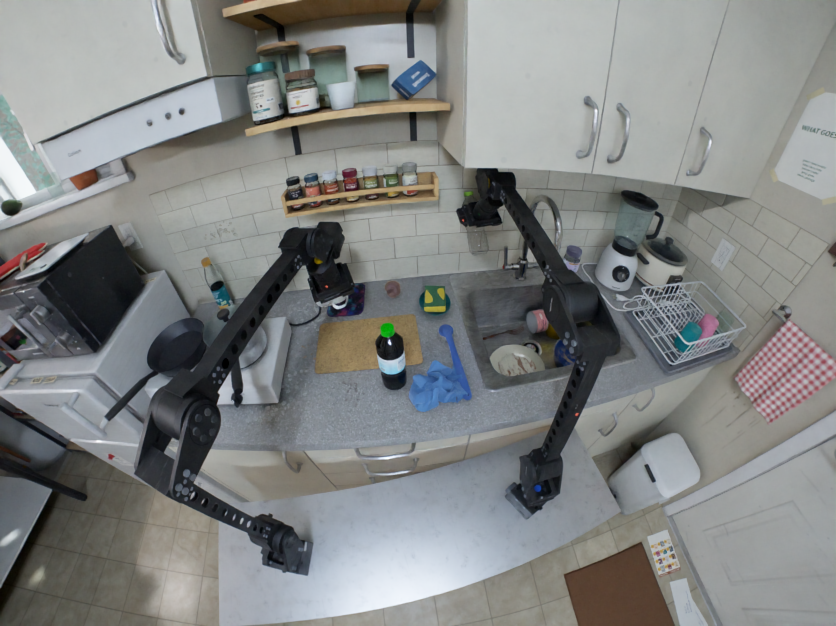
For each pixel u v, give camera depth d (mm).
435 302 961
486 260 1141
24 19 212
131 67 323
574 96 493
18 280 440
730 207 769
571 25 392
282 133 742
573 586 951
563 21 387
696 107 492
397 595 522
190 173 747
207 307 1052
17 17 207
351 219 962
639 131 543
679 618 743
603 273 1065
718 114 499
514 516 659
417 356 865
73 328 505
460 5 396
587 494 676
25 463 1059
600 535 1112
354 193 839
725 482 800
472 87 478
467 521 660
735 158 584
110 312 641
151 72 341
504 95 492
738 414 792
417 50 641
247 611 459
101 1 241
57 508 1010
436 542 622
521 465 648
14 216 608
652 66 436
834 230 443
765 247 658
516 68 454
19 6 199
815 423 502
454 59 507
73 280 511
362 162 842
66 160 394
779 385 589
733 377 826
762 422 686
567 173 929
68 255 512
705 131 520
